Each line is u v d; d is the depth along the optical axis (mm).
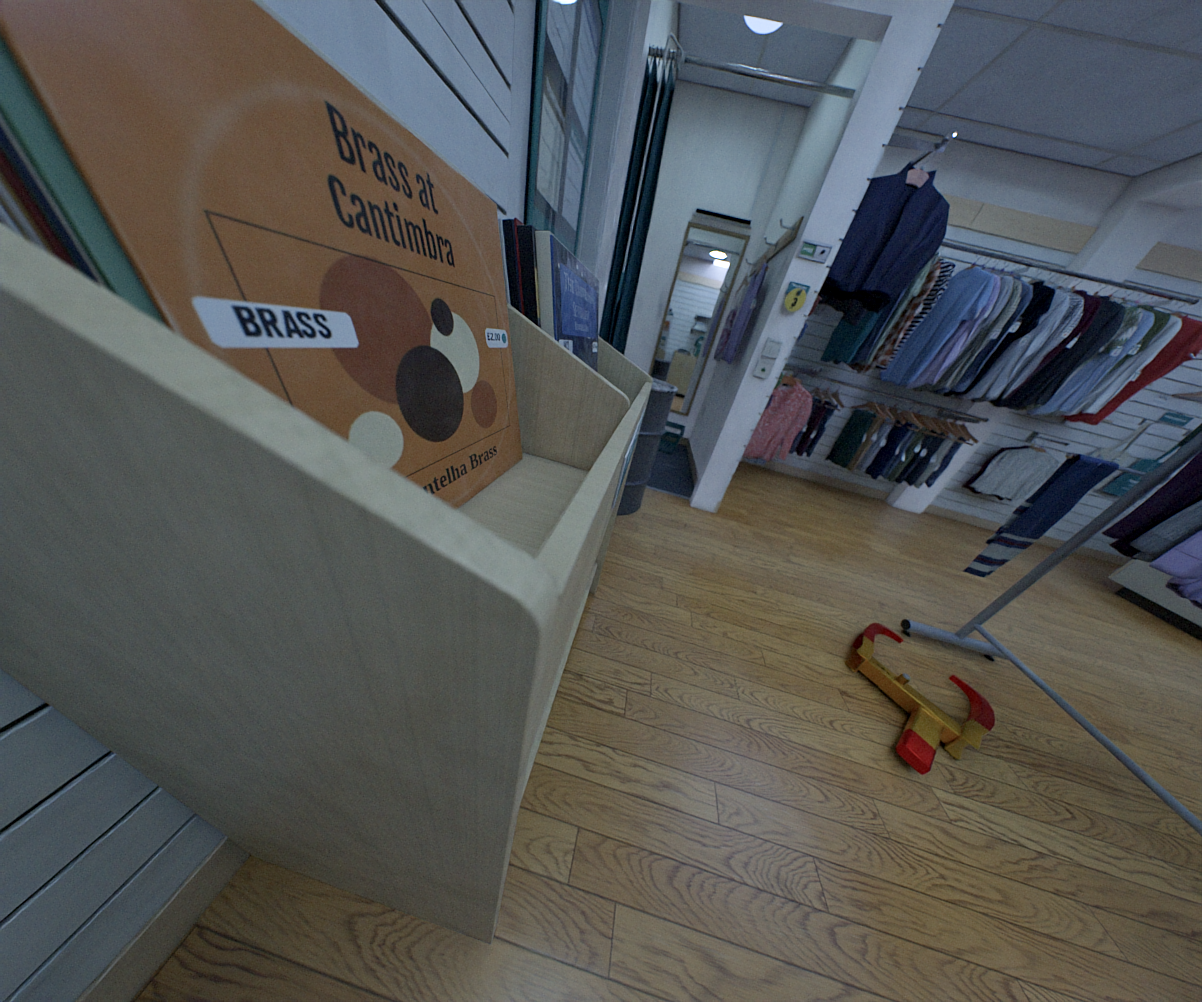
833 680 1076
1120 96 1571
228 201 140
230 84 136
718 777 748
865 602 1532
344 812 253
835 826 716
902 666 1209
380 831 261
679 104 2195
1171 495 781
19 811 271
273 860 482
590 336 661
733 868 619
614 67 1183
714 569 1486
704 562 1518
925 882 666
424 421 271
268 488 88
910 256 1563
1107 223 2059
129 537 114
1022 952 608
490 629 101
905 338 2089
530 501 381
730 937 544
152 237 121
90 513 111
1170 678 1556
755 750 820
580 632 1014
